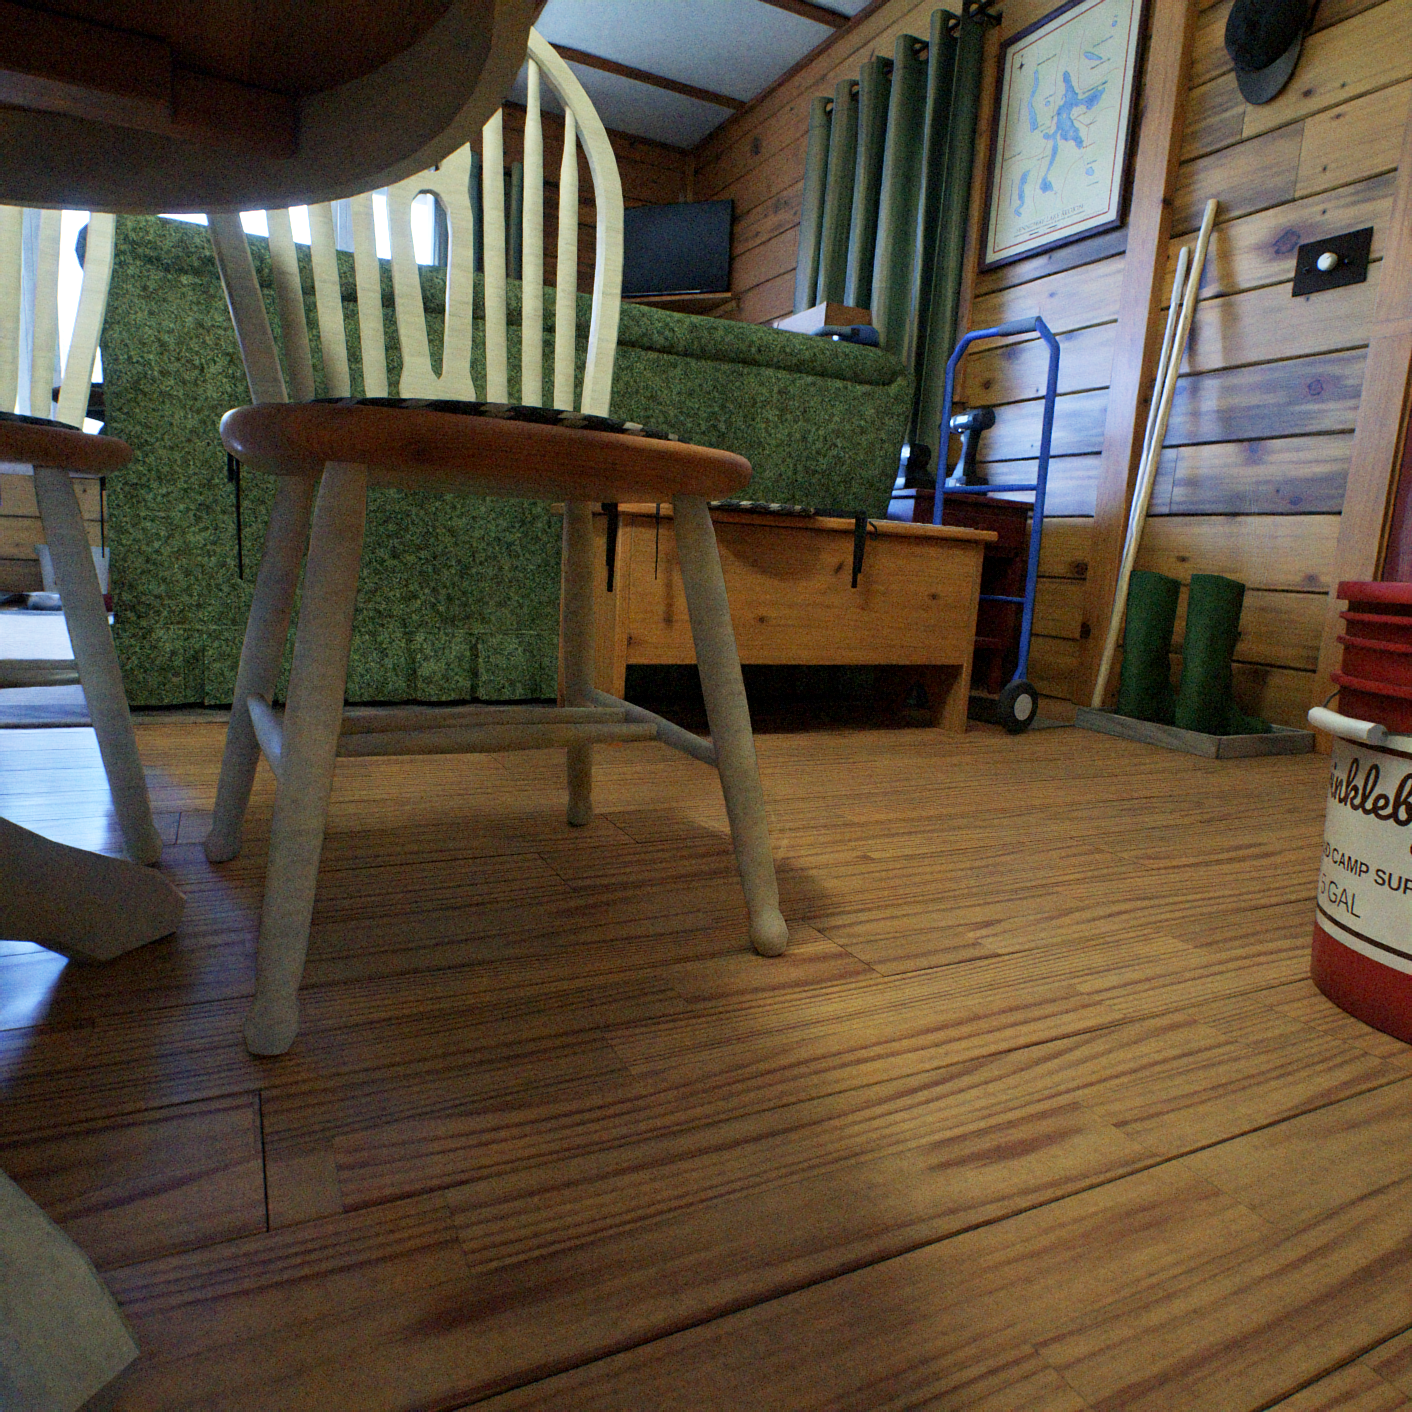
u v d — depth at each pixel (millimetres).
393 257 996
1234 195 2328
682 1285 477
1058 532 2844
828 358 2267
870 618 1975
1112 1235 532
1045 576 2900
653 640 1764
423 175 1015
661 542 1737
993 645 2822
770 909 875
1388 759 782
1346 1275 511
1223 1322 474
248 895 952
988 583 2916
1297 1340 465
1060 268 2815
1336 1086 706
